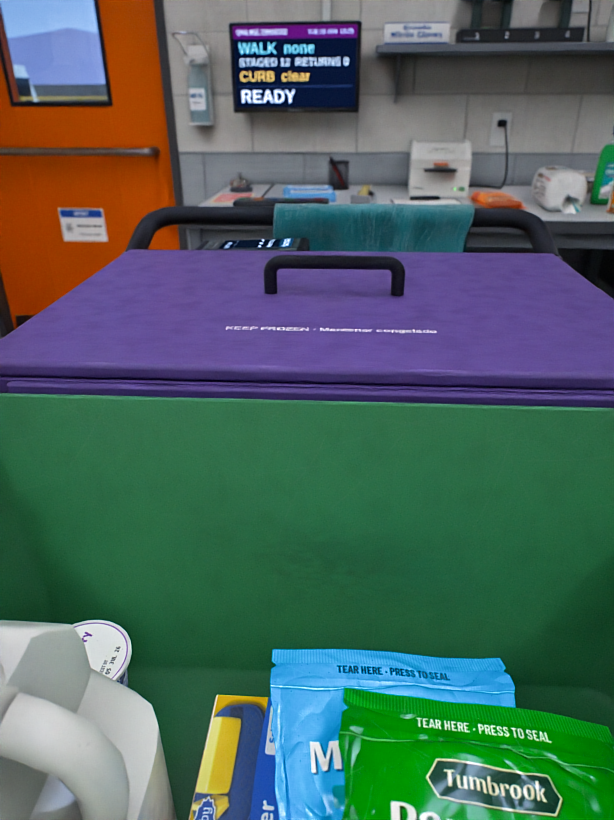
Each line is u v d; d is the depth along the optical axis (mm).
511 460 426
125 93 2314
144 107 2331
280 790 326
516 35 1908
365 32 2101
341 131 2258
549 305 567
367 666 403
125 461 447
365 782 313
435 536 454
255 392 445
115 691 346
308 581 476
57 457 449
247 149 2318
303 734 353
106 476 453
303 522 456
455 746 329
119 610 500
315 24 2006
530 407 412
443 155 1991
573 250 2386
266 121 2265
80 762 257
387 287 623
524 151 2234
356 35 2010
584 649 484
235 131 2291
